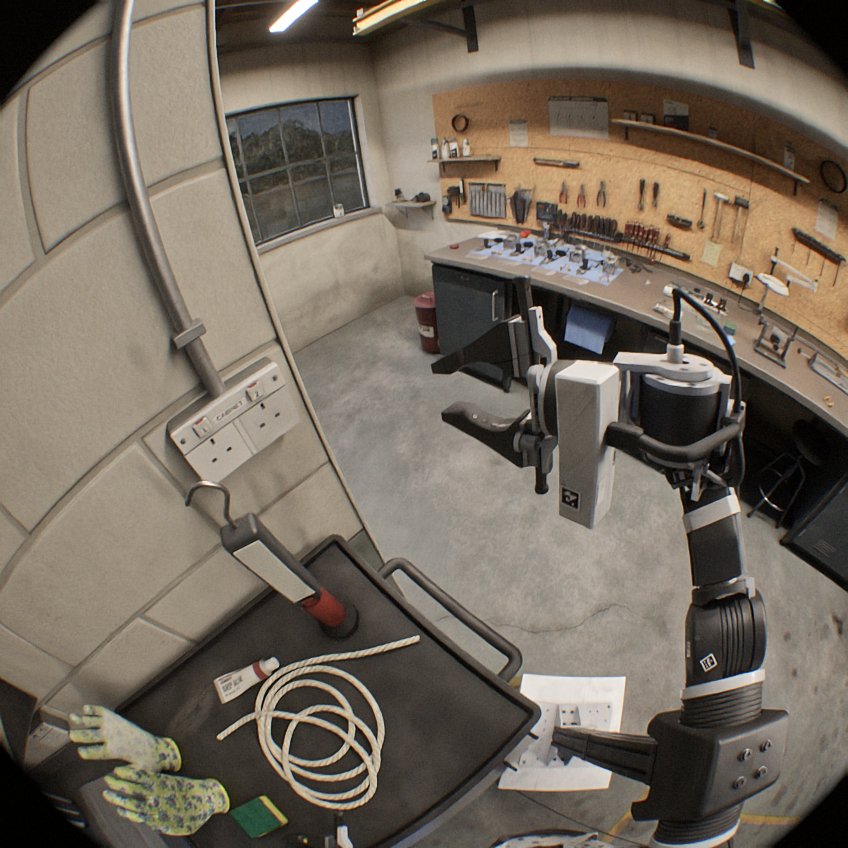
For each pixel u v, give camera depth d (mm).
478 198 2323
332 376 2704
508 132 1792
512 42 1226
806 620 791
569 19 866
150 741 213
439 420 2213
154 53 80
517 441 251
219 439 328
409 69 1809
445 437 2100
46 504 188
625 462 1811
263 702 357
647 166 1350
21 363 135
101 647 268
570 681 719
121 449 267
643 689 933
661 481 1676
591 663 1080
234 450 348
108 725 160
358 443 2130
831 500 816
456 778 277
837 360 960
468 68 1568
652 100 1013
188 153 189
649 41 703
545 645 1178
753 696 135
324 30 1383
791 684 590
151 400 279
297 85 1664
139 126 131
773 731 85
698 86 747
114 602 287
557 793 677
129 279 210
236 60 1158
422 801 251
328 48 1554
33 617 155
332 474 551
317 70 1665
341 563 541
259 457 425
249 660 407
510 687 364
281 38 1231
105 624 274
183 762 236
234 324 325
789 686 589
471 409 303
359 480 1916
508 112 1672
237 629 446
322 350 3039
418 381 2536
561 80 1271
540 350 227
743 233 1169
